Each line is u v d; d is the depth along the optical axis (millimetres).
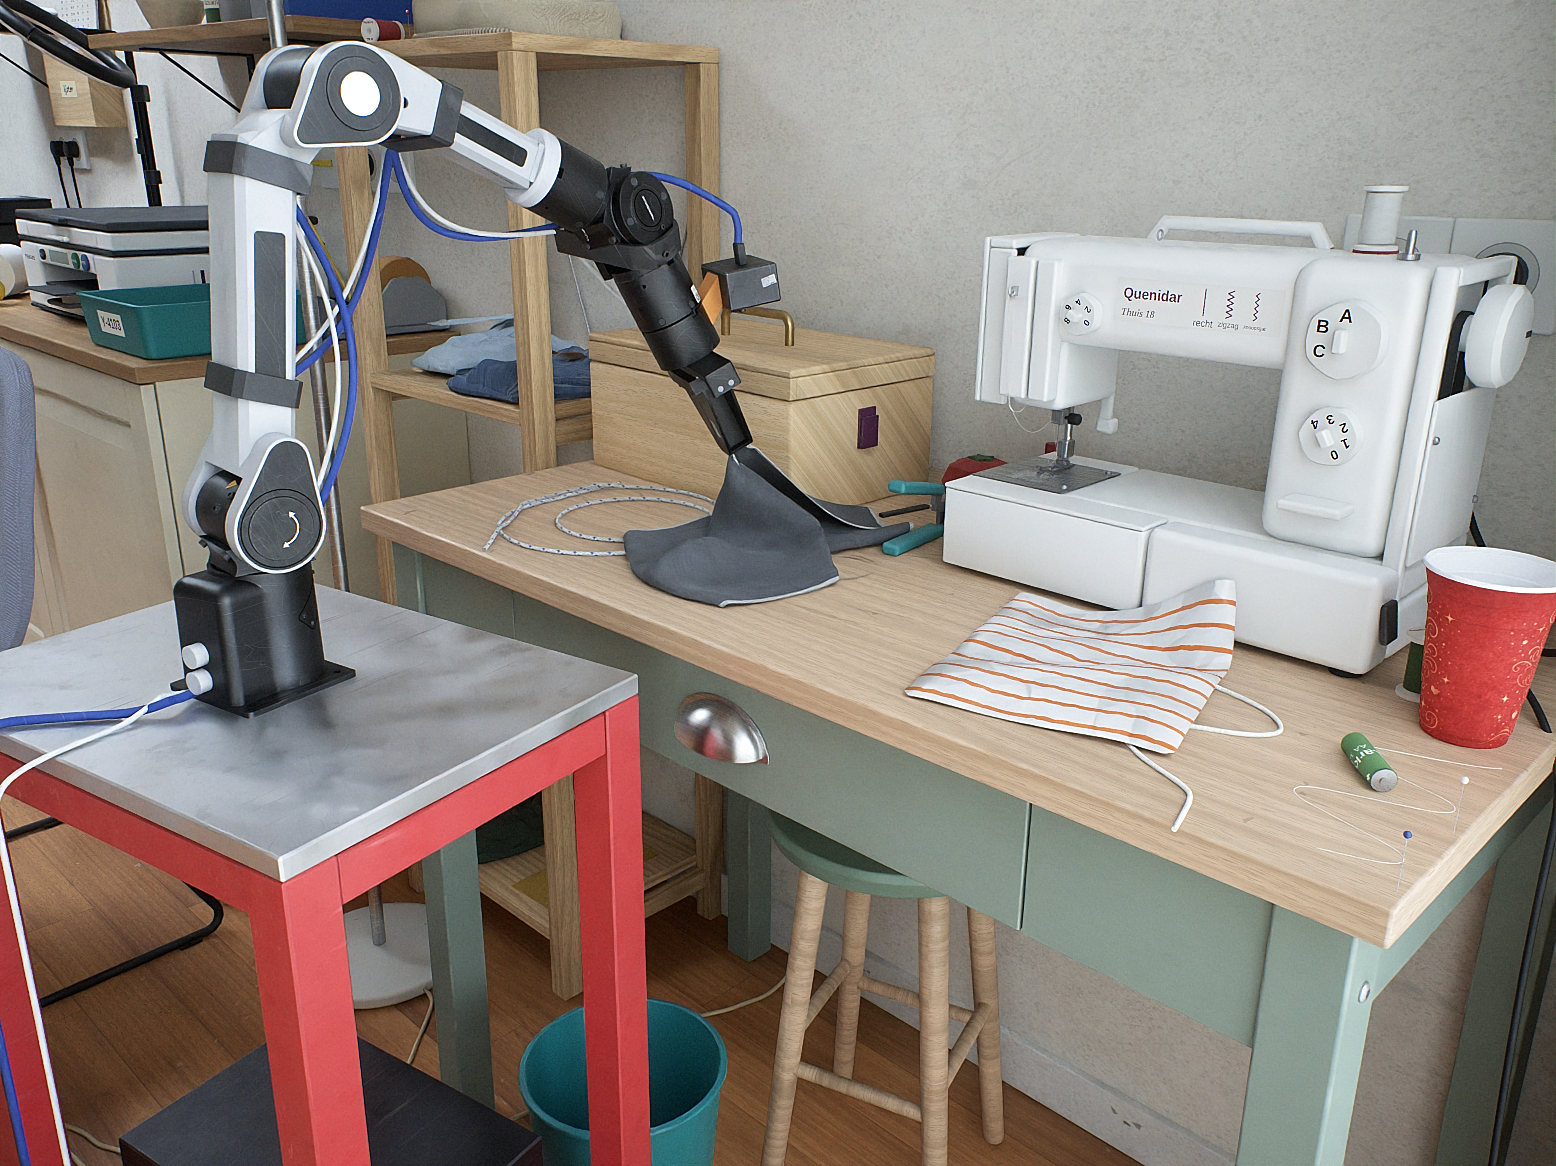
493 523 1230
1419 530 870
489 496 1322
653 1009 1357
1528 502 1044
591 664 959
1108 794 730
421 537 1209
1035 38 1252
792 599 1034
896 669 899
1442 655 783
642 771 2007
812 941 1316
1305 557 897
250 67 2352
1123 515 994
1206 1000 743
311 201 2321
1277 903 668
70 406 1992
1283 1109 717
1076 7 1215
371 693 907
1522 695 778
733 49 1528
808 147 1482
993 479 1100
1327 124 1084
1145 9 1170
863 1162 1467
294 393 861
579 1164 1198
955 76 1324
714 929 1891
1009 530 1051
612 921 979
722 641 947
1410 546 868
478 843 1880
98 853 2084
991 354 1077
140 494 1867
